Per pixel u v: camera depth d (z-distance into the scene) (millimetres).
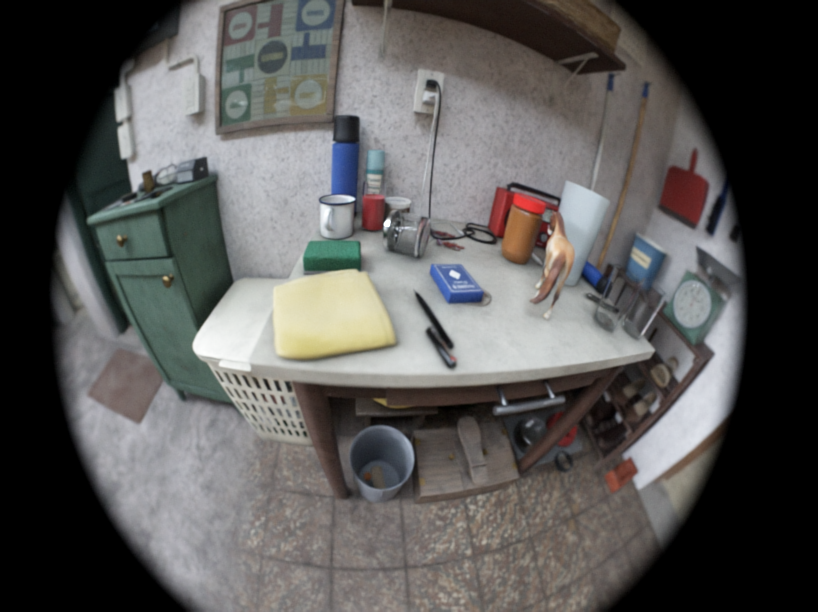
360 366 270
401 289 403
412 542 611
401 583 493
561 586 412
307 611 372
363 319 295
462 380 286
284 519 604
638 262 717
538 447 645
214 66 402
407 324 336
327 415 396
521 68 488
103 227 347
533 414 1053
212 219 624
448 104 564
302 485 721
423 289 411
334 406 1019
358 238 552
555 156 640
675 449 500
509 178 689
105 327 860
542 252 666
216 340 524
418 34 445
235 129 514
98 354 788
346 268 413
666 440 563
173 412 770
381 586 480
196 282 573
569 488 731
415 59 488
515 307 402
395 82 525
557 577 445
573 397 1046
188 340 611
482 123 594
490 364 292
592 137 587
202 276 603
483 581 488
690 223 505
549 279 331
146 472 511
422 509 711
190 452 670
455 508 715
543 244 682
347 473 792
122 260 425
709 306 365
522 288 461
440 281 408
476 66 497
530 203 472
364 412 785
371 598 444
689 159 454
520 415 1055
